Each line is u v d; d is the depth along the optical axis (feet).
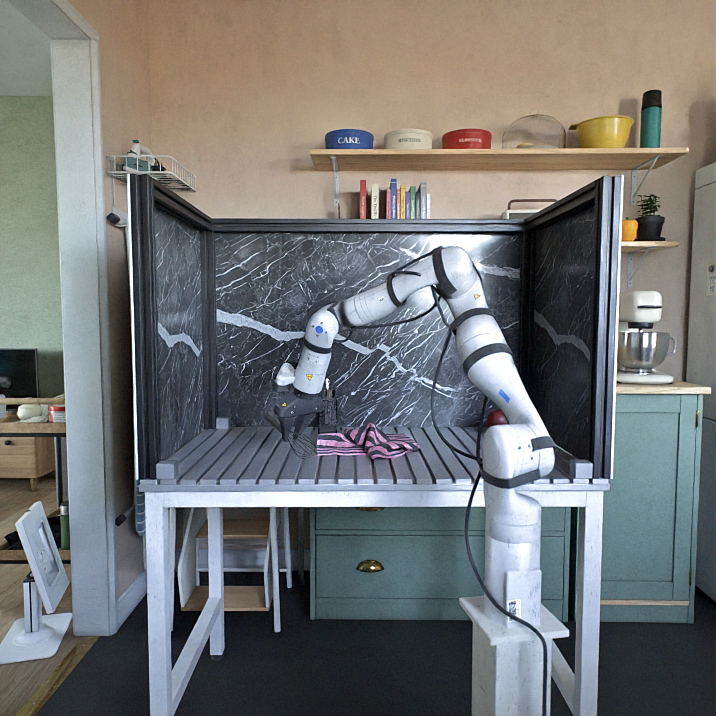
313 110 8.239
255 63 8.199
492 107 8.210
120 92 7.252
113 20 7.059
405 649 6.666
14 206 13.322
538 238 6.091
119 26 7.230
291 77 8.208
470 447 5.432
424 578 7.233
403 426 6.433
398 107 8.223
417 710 5.648
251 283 6.296
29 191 13.293
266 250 6.270
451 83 8.191
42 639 6.806
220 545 6.354
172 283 5.185
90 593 6.909
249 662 6.418
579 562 4.576
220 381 6.374
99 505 6.825
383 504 4.432
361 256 6.285
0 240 13.385
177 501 4.414
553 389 5.634
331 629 7.085
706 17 8.088
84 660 6.466
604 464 4.394
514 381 3.420
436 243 6.283
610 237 4.288
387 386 6.397
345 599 7.279
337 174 8.287
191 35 8.180
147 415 4.357
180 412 5.427
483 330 3.604
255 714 5.591
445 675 6.192
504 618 3.190
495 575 3.222
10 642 6.781
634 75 8.156
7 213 13.336
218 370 6.364
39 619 6.979
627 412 7.055
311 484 4.384
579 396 4.992
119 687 5.999
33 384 12.919
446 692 5.915
